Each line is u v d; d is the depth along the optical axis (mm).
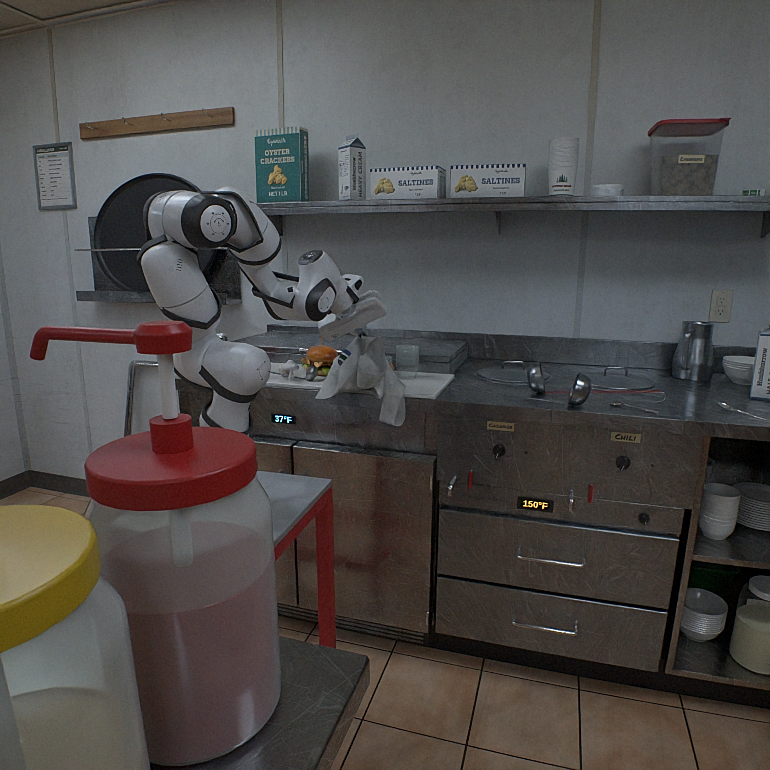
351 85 2145
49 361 2914
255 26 2204
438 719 1573
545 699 1645
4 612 238
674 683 1646
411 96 2088
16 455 3059
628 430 1445
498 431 1550
